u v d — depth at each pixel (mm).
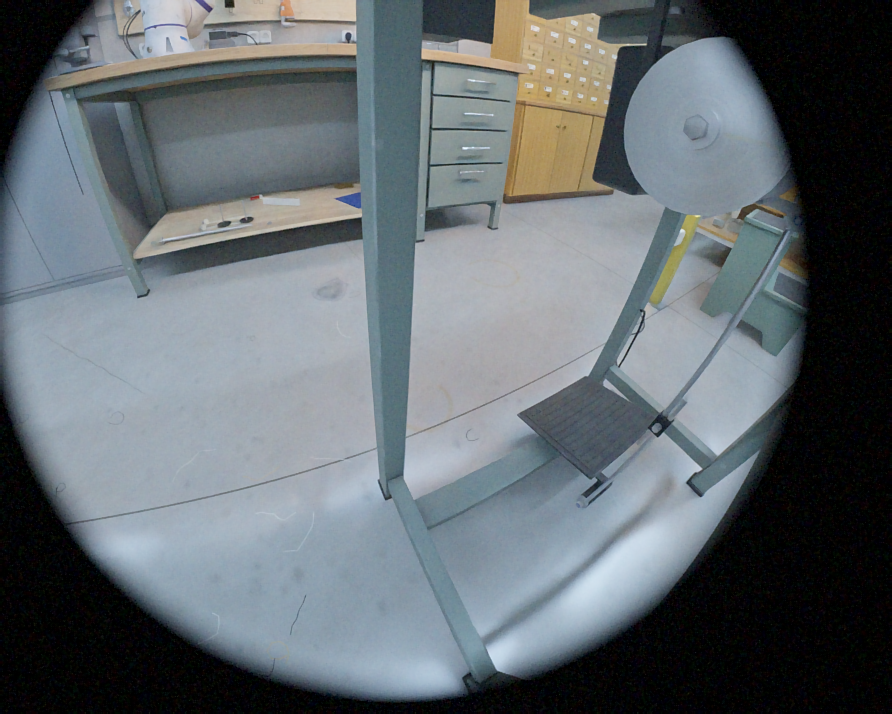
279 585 412
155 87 1188
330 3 1388
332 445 667
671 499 499
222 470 588
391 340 324
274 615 370
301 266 1378
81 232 1100
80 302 1091
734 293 950
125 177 1322
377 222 248
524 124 1843
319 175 1922
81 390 710
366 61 191
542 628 351
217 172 1649
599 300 1168
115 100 987
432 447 668
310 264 1394
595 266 1420
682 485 520
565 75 1866
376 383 375
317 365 881
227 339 956
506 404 766
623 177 211
